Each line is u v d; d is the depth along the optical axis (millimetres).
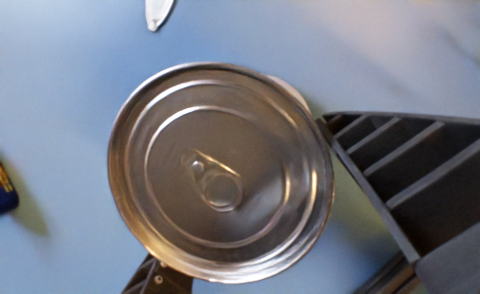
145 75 203
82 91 218
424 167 56
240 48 184
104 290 269
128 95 210
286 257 93
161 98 88
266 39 179
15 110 240
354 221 194
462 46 153
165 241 101
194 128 89
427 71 162
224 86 83
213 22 183
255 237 93
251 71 77
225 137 87
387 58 166
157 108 90
